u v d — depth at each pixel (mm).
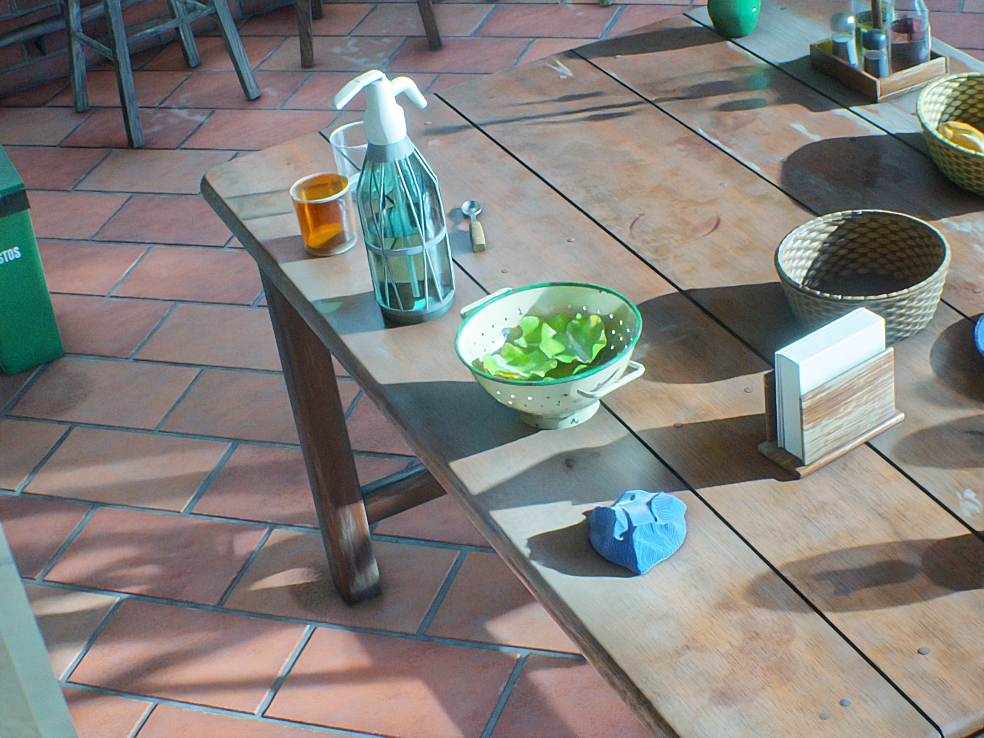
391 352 2223
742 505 1884
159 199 4423
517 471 1988
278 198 2605
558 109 2716
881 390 1927
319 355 2808
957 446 1911
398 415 2116
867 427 1939
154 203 4409
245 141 4625
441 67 4831
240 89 4905
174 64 5123
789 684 1657
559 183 2522
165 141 4697
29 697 350
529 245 2392
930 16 4699
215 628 3060
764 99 2654
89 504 3413
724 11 2813
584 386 1963
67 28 4804
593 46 2892
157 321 3937
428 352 2212
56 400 3729
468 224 2462
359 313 2310
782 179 2447
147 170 4569
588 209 2449
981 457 1889
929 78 2613
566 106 2721
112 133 4791
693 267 2288
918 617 1704
